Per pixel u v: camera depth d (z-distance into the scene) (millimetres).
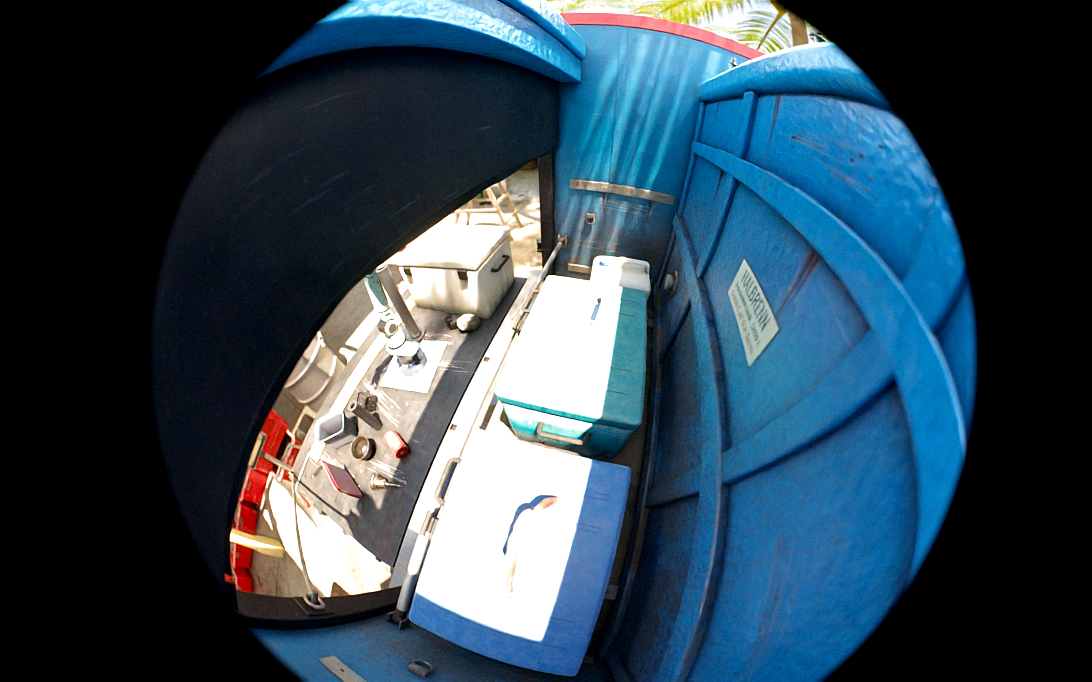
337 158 168
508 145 570
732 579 216
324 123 113
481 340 1313
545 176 1080
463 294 1288
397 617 325
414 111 239
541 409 696
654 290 1442
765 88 180
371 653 141
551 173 1061
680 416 693
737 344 438
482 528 474
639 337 819
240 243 85
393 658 166
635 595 502
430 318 1420
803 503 166
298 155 109
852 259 128
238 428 109
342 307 2672
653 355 1162
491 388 1139
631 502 842
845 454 130
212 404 71
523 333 823
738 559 230
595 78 638
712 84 390
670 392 850
